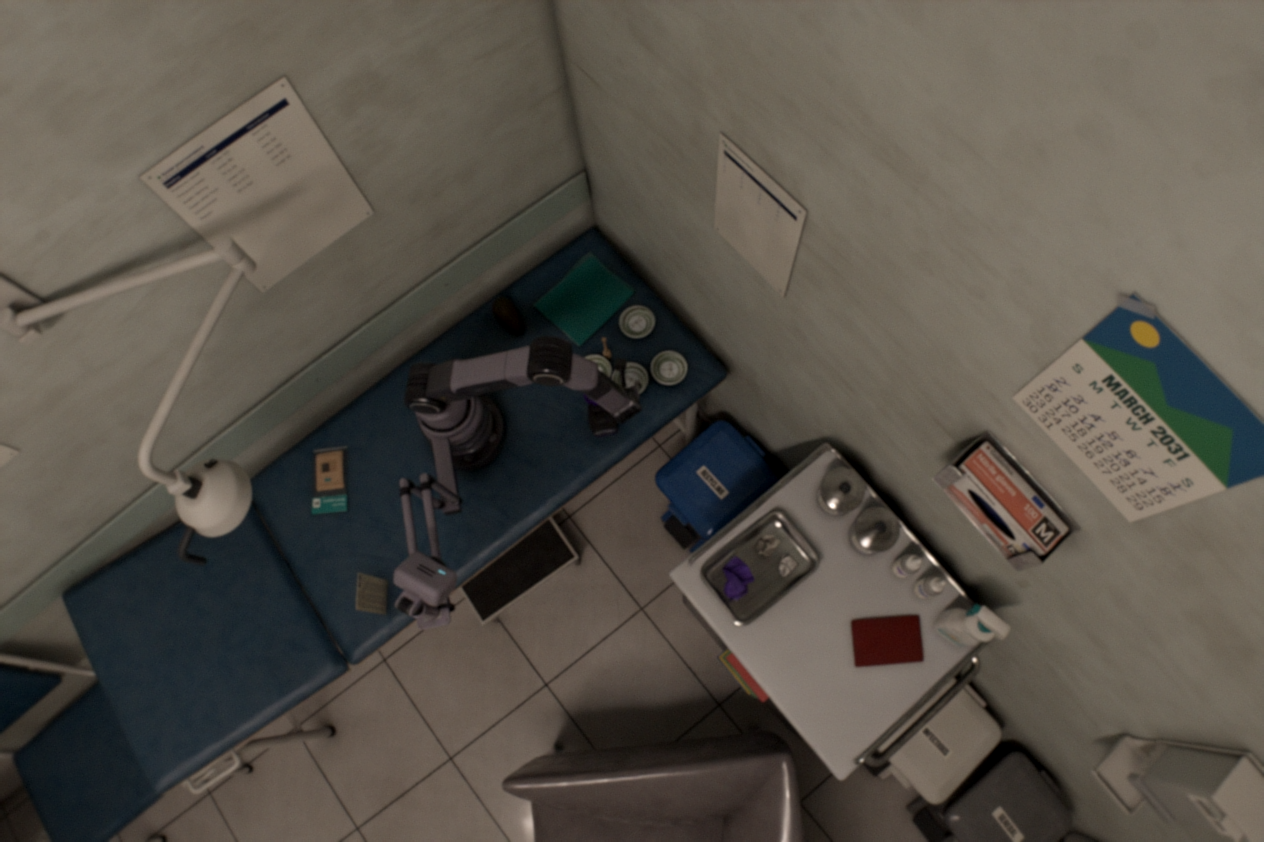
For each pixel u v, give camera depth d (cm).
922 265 98.2
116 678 161.6
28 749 187.9
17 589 160.1
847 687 146.4
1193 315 64.1
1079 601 117.1
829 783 220.0
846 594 152.9
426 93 138.4
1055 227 73.1
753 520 159.5
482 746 229.7
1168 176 57.5
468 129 153.8
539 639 240.8
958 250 89.5
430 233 172.1
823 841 214.0
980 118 72.3
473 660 239.4
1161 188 58.9
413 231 167.5
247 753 231.2
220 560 180.5
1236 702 93.2
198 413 162.6
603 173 183.6
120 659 163.9
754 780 159.3
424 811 223.1
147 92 100.0
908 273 102.3
